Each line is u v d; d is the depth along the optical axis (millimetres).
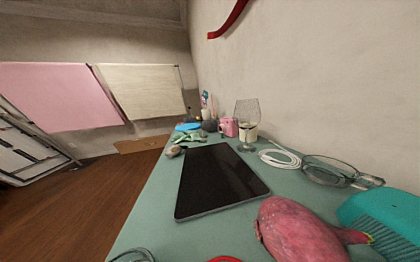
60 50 1148
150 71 1226
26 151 1242
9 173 1065
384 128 156
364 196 101
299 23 219
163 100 1407
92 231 632
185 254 106
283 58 270
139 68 1182
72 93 1108
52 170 1379
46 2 948
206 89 1208
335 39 178
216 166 241
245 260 98
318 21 191
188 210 145
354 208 101
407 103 135
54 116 1146
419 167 138
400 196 97
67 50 1163
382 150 163
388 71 141
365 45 152
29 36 1050
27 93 1013
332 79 194
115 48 1268
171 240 118
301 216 88
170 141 465
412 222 78
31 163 1241
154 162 1382
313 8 193
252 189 170
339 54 178
